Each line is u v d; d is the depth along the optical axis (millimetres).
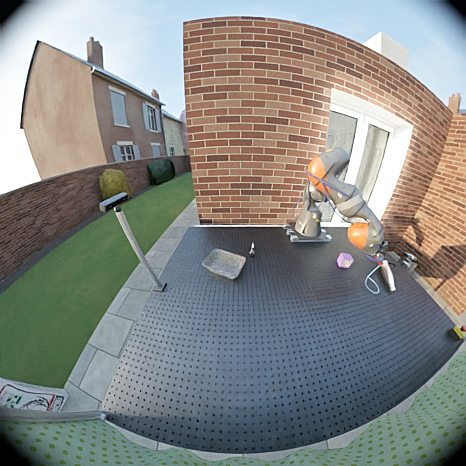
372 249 477
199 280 701
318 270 747
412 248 1462
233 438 163
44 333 586
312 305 553
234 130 1025
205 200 1408
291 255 872
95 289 1284
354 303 521
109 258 1835
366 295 544
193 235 1092
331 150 457
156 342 406
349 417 157
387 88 595
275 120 964
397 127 912
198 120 968
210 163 1192
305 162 1161
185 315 525
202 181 1291
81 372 496
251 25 474
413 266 1226
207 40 555
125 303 1212
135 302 1247
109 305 1145
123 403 193
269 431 176
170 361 354
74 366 506
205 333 462
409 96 554
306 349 389
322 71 662
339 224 1830
